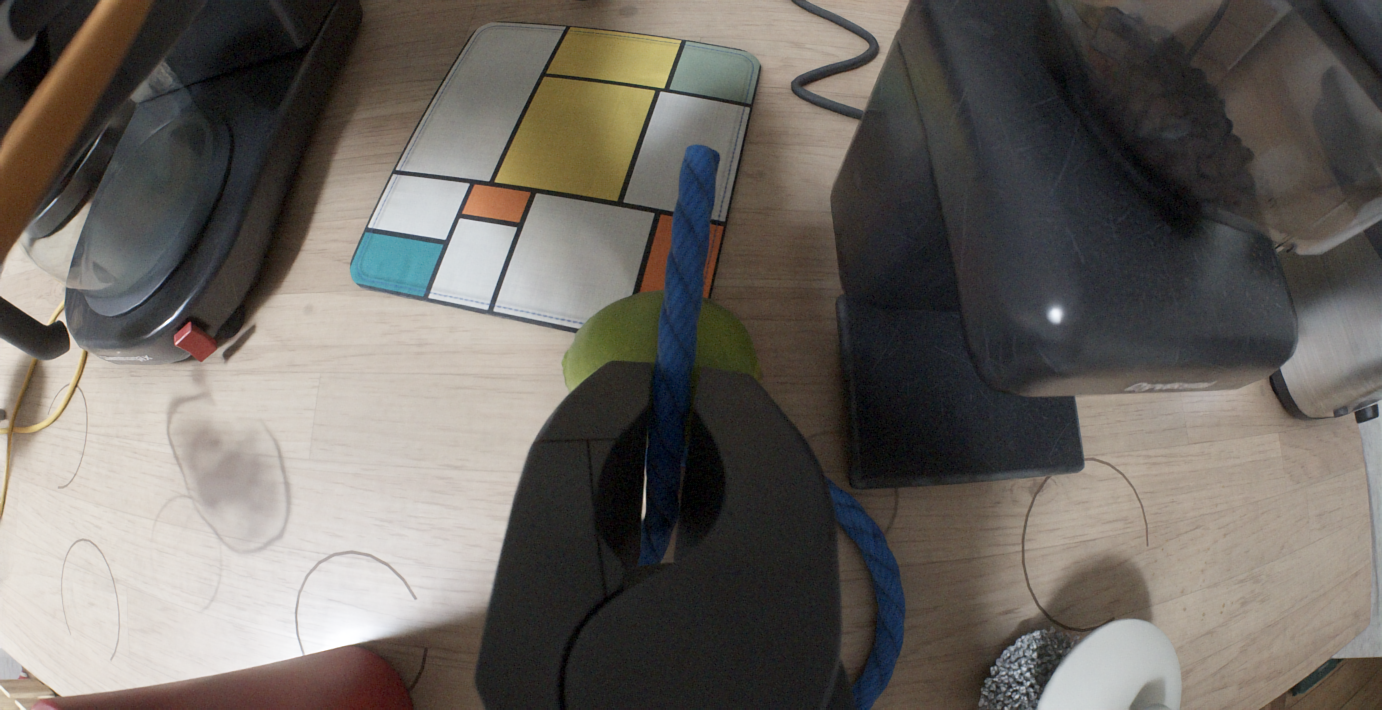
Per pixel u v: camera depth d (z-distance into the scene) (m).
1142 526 0.240
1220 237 0.115
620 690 0.084
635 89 0.294
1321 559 0.238
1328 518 0.248
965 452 0.230
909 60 0.158
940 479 0.226
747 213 0.276
